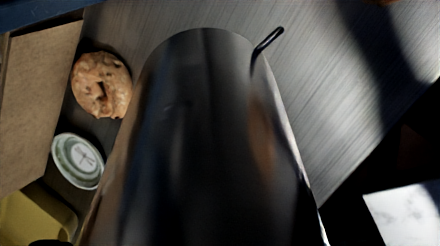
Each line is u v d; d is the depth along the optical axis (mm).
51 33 466
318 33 415
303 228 133
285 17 421
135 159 158
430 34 374
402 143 1360
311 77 438
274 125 191
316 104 448
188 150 151
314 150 473
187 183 134
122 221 127
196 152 150
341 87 429
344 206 1555
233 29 450
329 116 448
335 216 1591
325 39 414
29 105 518
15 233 823
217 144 155
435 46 376
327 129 456
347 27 401
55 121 594
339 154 463
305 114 459
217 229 116
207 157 147
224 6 443
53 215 674
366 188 543
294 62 438
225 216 121
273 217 128
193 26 468
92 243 128
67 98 600
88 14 520
